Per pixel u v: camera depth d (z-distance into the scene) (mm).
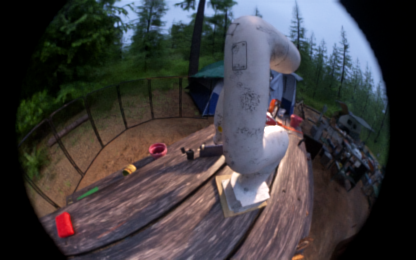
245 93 110
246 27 80
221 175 416
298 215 211
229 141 149
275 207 271
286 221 208
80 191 349
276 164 199
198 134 1216
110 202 227
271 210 264
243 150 132
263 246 152
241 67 103
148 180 355
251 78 100
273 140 158
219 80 2401
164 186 346
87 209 152
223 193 334
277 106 970
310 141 1390
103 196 233
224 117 155
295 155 528
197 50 5375
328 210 452
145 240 161
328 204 531
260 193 259
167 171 408
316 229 341
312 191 519
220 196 323
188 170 427
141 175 368
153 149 815
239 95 116
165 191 329
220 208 292
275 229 195
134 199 273
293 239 133
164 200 298
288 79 3384
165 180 370
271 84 2719
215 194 339
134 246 131
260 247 152
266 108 108
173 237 192
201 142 598
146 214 239
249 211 272
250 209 274
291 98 3542
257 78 96
